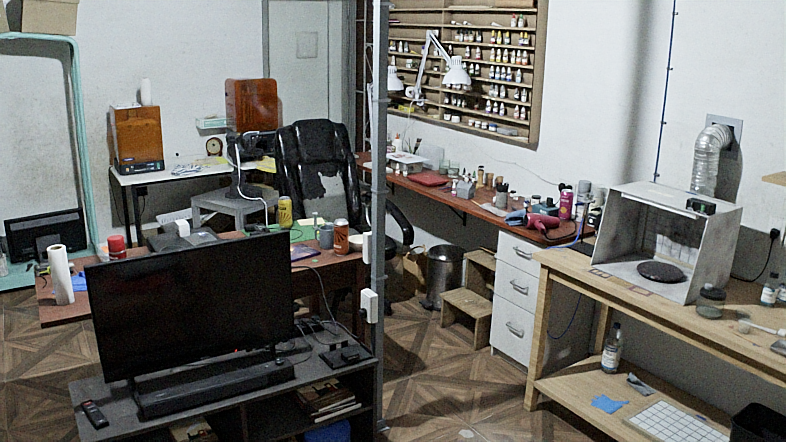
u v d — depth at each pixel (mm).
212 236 2756
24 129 4024
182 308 2075
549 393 2697
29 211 4192
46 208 4256
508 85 3411
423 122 4168
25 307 3691
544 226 2807
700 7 2359
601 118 2909
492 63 3384
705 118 2438
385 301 3725
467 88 3621
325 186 3862
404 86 4282
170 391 1977
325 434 2432
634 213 2553
